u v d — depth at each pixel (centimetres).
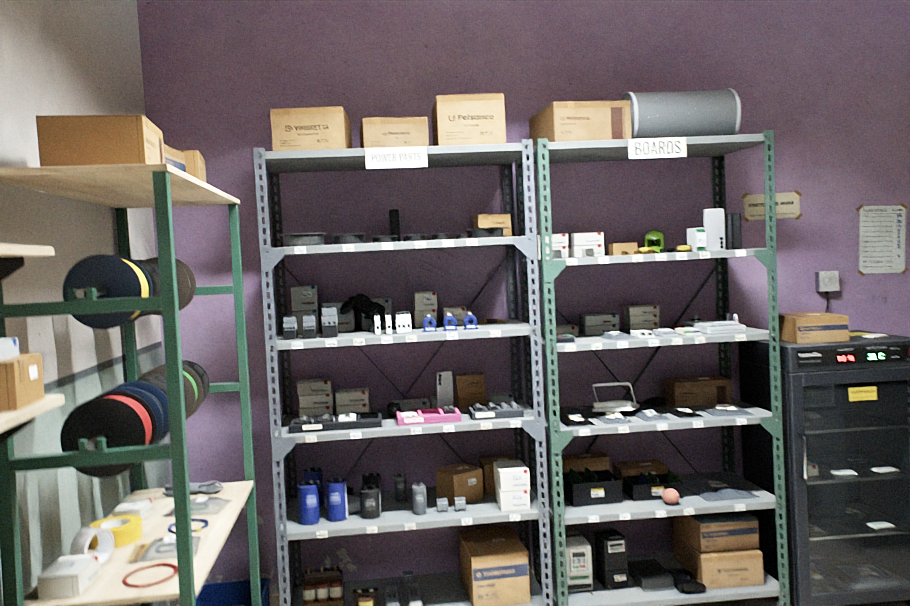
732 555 312.8
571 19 338.7
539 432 297.0
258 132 326.6
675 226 347.5
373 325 309.6
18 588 180.0
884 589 314.7
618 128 300.6
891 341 310.9
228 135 325.4
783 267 353.6
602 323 327.5
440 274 337.2
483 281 339.3
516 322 322.3
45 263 214.2
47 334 212.9
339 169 323.7
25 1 212.4
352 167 319.0
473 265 338.5
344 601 316.9
